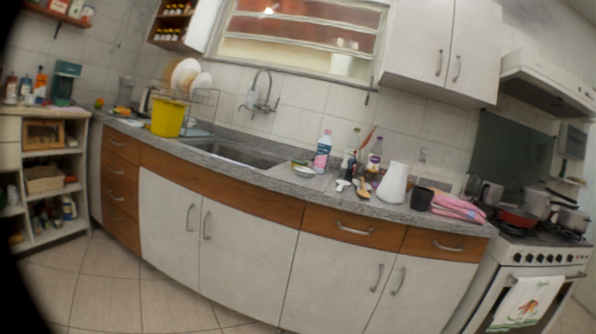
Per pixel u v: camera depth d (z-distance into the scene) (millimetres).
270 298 871
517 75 898
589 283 1055
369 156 1269
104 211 974
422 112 1344
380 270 795
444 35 1010
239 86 1443
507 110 1285
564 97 842
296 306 861
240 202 865
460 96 1067
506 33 1262
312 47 1438
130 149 923
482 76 998
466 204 846
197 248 897
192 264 906
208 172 875
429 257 803
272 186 819
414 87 1184
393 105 1359
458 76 976
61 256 606
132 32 1375
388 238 816
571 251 646
